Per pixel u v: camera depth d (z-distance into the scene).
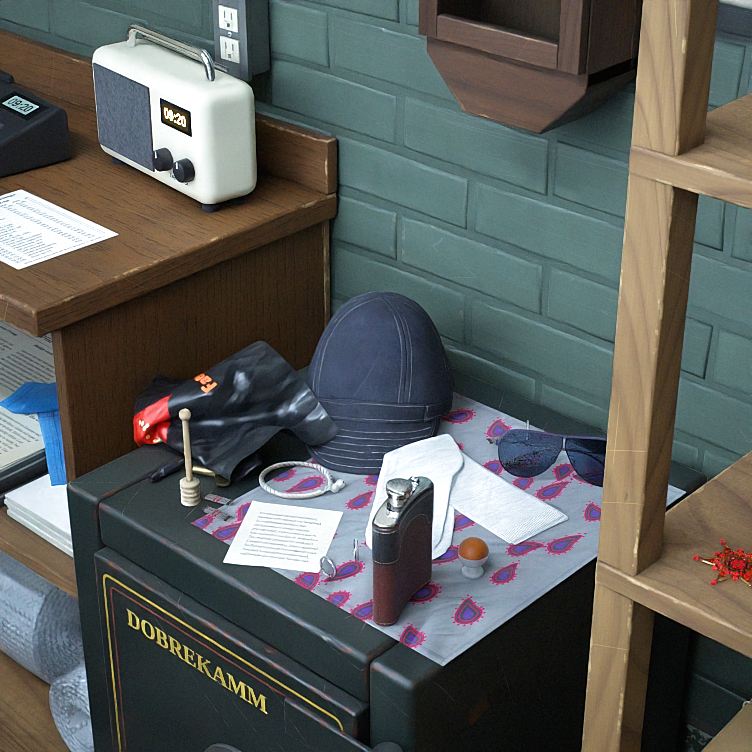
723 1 1.545
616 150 1.698
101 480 1.717
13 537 2.055
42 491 2.085
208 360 1.955
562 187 1.762
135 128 1.986
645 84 1.153
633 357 1.251
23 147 2.044
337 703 1.486
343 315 1.790
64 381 1.794
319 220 1.999
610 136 1.695
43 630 2.502
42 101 2.085
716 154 1.161
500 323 1.901
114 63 1.989
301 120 2.018
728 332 1.680
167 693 1.695
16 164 2.046
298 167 2.014
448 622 1.497
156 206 1.961
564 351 1.847
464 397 1.877
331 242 2.060
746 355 1.672
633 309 1.234
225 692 1.613
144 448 1.775
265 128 2.031
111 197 1.987
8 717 2.321
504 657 1.524
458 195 1.874
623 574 1.337
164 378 1.891
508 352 1.909
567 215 1.773
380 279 2.016
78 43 2.281
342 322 1.780
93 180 2.037
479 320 1.923
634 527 1.314
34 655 2.448
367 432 1.746
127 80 1.966
